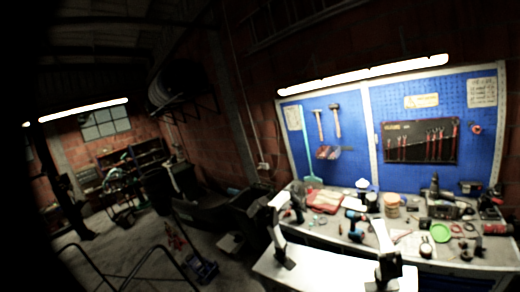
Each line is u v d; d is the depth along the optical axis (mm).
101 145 3986
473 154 1014
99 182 3812
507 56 753
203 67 2664
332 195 1581
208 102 2889
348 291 730
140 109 5063
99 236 2537
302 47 1588
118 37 3116
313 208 1512
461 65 949
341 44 1380
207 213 2452
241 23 1734
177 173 3461
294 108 1807
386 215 1214
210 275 1654
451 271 703
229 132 2769
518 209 883
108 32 2782
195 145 3864
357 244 1046
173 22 1622
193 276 1738
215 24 2158
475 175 1033
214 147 3274
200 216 2485
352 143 1562
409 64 835
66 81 3160
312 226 1318
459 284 675
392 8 1079
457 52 939
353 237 1087
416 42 1071
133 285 1516
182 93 2198
